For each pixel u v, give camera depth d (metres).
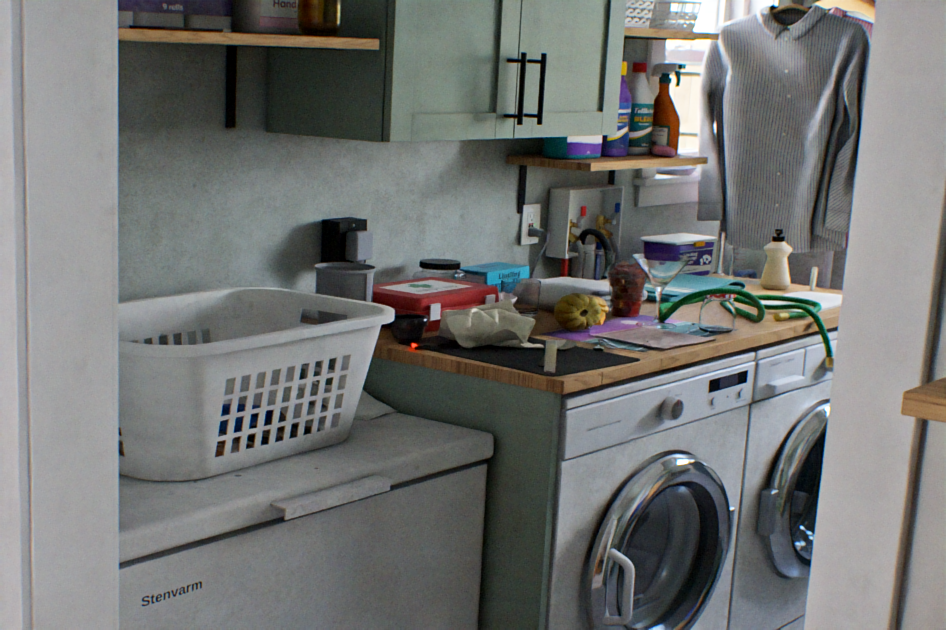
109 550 2.017
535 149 3.832
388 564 2.699
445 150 3.566
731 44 4.200
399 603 2.745
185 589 2.331
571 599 2.949
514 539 2.891
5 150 1.802
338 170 3.305
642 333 3.227
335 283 3.089
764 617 3.629
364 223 3.323
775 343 3.440
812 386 3.585
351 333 2.657
